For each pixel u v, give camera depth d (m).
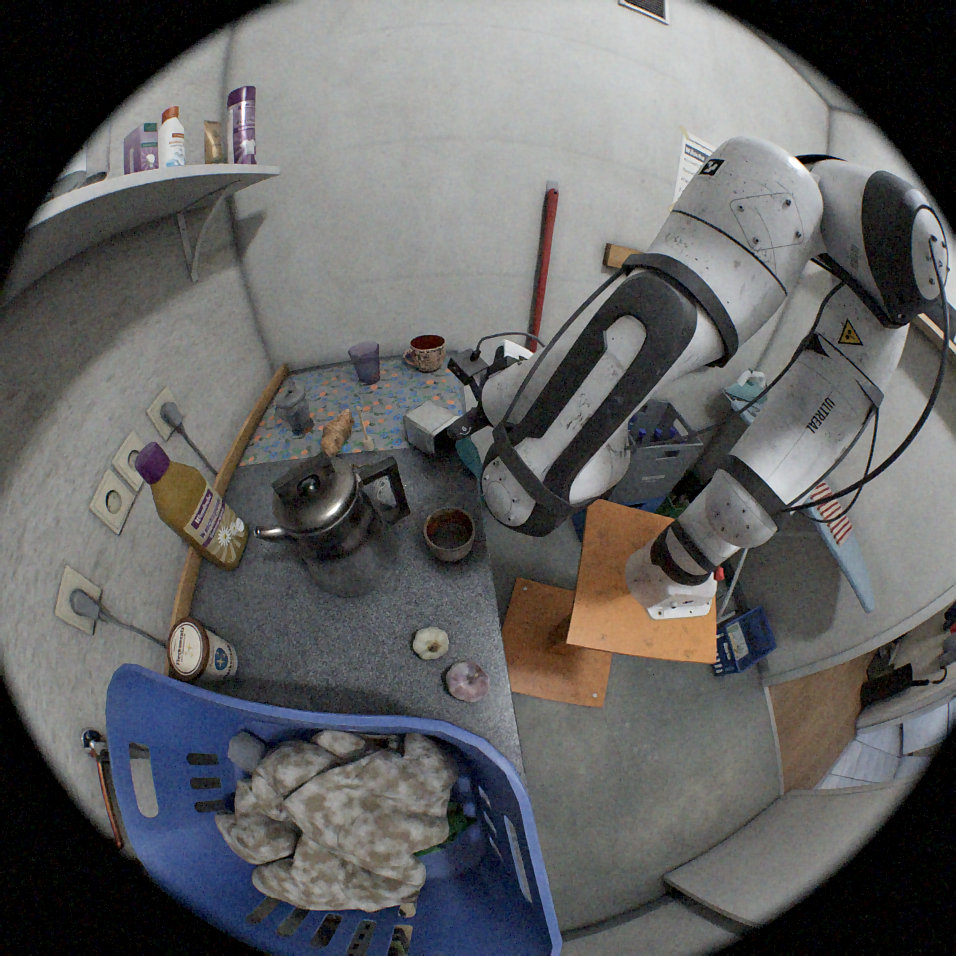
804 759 0.502
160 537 0.338
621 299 0.153
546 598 1.297
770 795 0.446
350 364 0.843
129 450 0.264
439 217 0.577
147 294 0.238
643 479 1.117
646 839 0.511
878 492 0.462
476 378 0.403
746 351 0.980
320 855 0.097
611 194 0.539
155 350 0.304
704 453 1.538
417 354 0.746
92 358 0.151
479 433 1.209
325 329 0.762
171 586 0.343
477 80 0.263
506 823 0.139
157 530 0.332
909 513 0.303
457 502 0.540
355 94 0.241
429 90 0.276
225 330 0.529
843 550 0.510
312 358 0.825
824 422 0.165
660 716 0.925
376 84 0.230
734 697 0.915
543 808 0.692
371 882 0.089
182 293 0.337
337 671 0.339
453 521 0.490
